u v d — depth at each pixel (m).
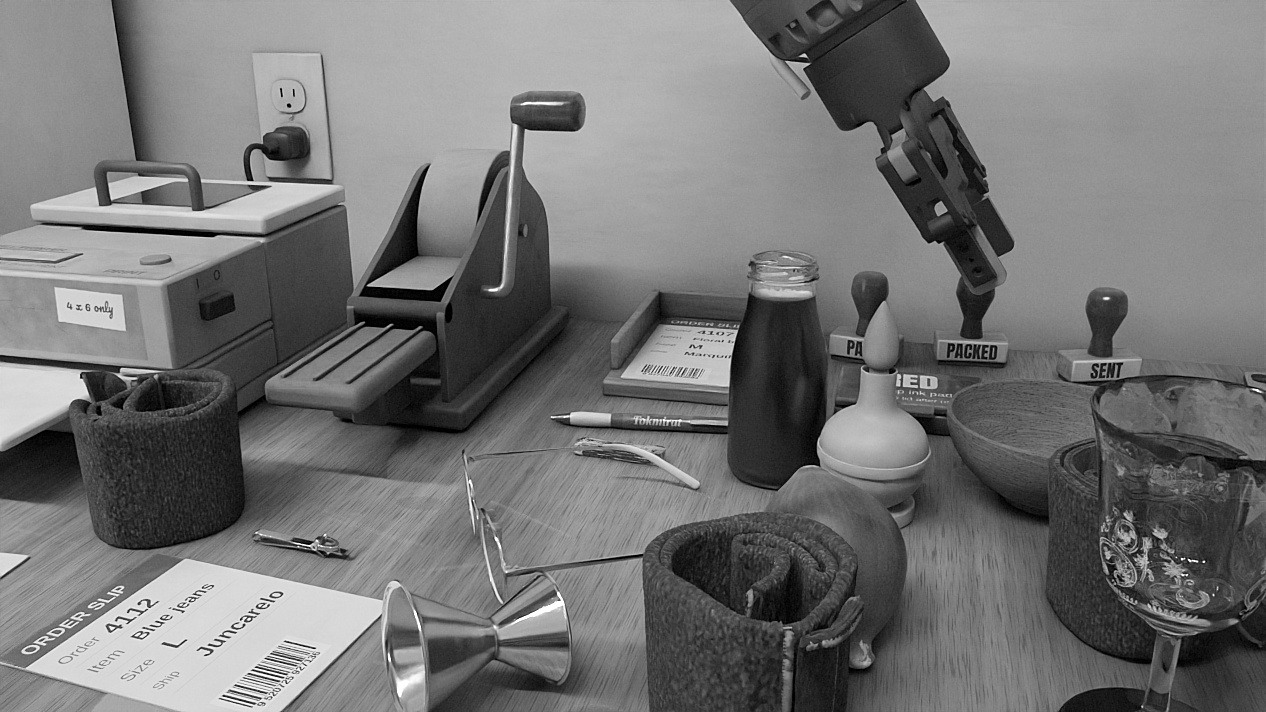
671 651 0.428
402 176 1.020
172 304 0.696
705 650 0.415
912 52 0.627
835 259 0.944
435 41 0.970
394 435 0.753
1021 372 0.857
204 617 0.542
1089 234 0.885
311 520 0.639
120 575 0.583
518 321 0.879
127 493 0.595
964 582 0.569
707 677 0.417
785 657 0.407
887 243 0.928
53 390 0.695
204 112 1.051
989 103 0.872
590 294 1.011
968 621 0.535
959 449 0.635
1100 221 0.880
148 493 0.598
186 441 0.598
